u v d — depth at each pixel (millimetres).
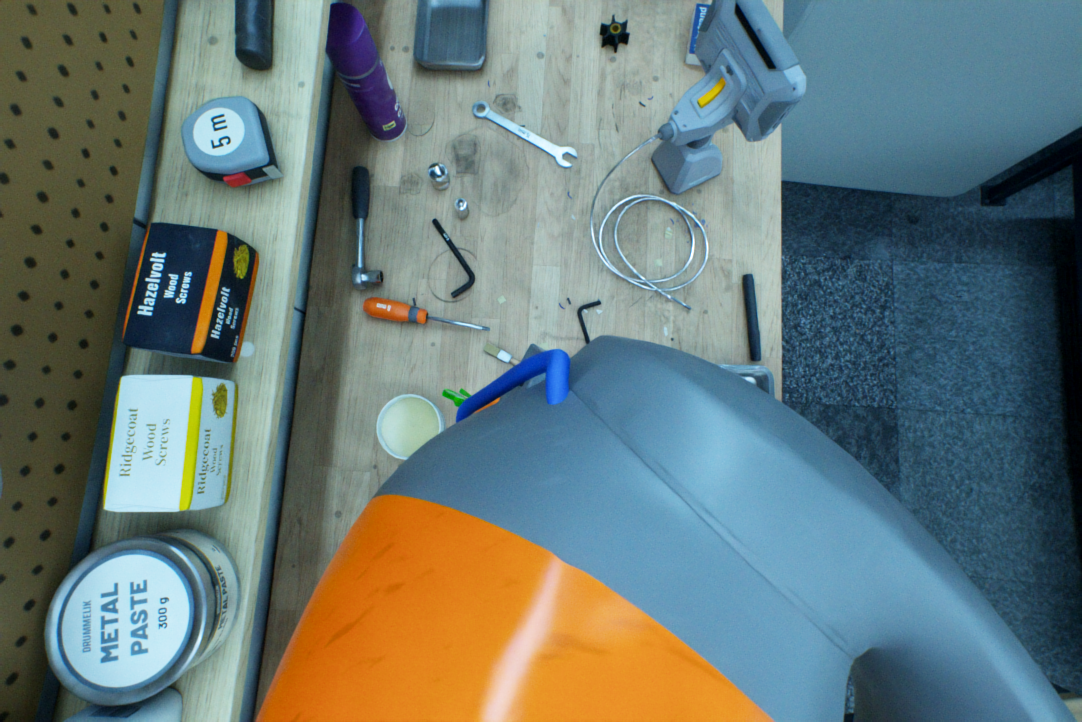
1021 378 1643
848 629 100
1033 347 1654
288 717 91
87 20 411
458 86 850
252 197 493
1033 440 1617
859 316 1684
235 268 448
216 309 431
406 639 87
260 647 758
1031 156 1736
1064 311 1666
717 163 775
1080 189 1441
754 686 90
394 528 108
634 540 94
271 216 489
